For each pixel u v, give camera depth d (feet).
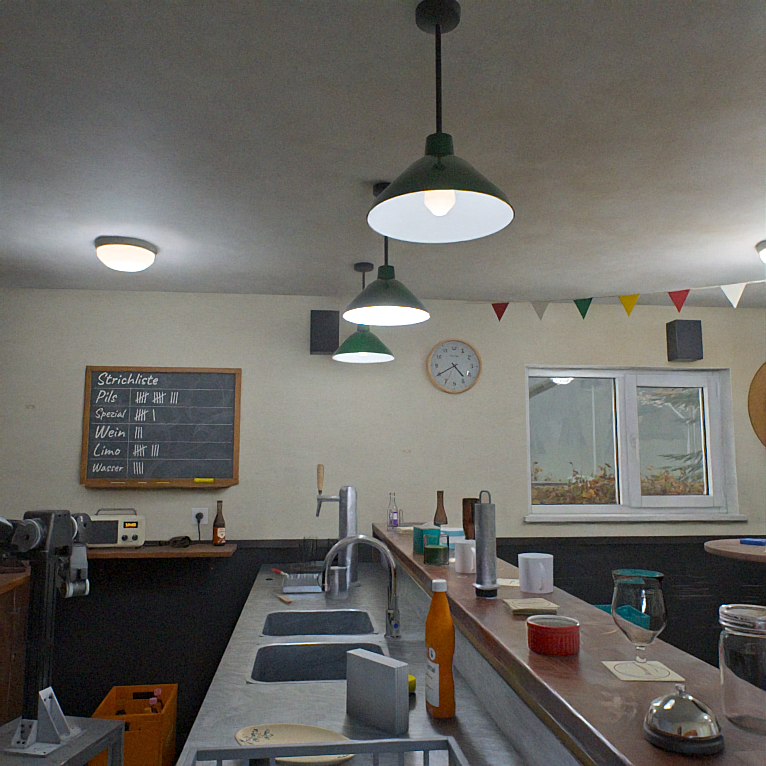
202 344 11.486
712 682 3.191
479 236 4.493
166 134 5.967
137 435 11.163
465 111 5.561
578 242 8.875
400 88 5.220
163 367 11.309
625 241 8.830
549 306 12.215
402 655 5.895
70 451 11.061
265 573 10.172
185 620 10.943
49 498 10.943
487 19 4.403
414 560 7.092
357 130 5.885
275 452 11.405
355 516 9.259
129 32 4.546
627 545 11.853
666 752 2.420
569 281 10.796
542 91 5.257
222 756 3.201
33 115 5.644
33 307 11.264
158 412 11.241
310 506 11.362
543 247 9.086
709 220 8.054
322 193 7.273
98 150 6.278
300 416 11.518
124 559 10.953
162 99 5.389
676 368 12.471
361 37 4.593
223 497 11.230
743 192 7.215
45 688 7.487
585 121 5.719
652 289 11.282
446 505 11.604
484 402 11.883
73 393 11.171
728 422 12.463
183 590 10.993
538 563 5.351
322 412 11.565
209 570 11.071
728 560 12.014
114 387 11.213
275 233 8.555
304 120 5.715
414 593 7.702
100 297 11.398
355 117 5.663
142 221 8.139
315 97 5.353
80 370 11.226
